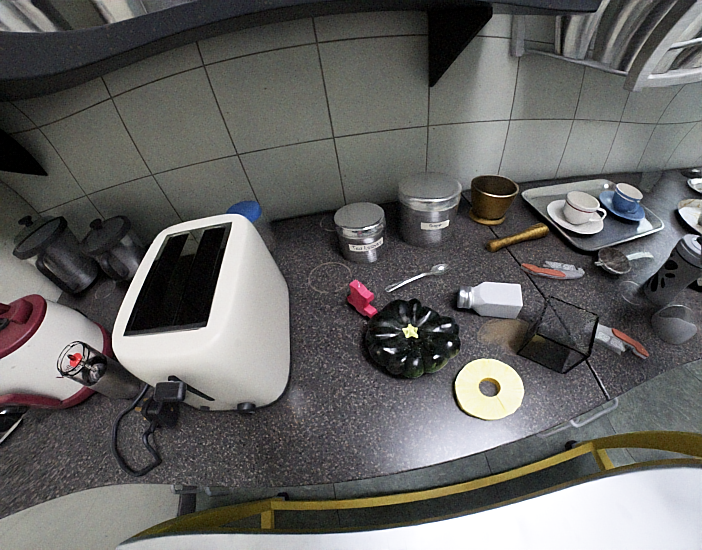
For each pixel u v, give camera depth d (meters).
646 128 0.615
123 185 0.544
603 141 0.644
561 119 0.586
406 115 0.546
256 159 0.568
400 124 0.560
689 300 0.381
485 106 0.549
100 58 0.195
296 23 0.388
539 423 0.302
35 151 0.423
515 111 0.563
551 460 0.645
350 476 0.286
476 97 0.531
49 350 0.302
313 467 0.297
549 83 0.513
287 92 0.478
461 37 0.337
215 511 0.416
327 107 0.512
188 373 0.248
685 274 0.325
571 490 0.274
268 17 0.267
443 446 0.302
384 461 0.297
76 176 0.494
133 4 0.230
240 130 0.516
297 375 0.395
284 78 0.458
